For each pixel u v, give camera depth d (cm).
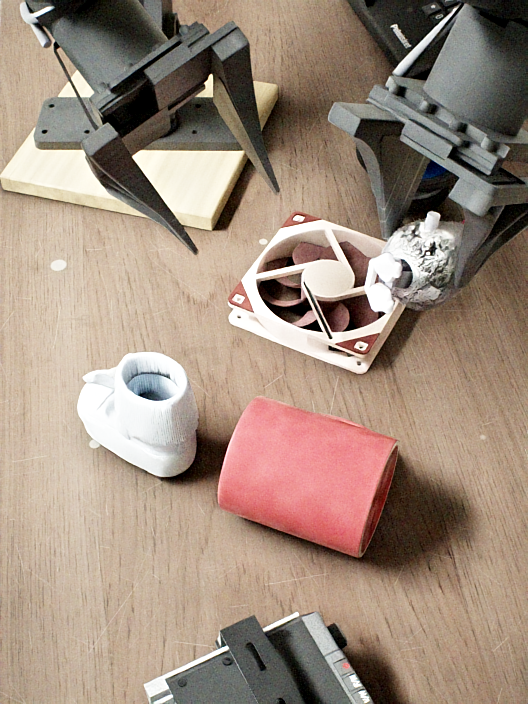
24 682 61.2
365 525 61.4
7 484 70.7
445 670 61.5
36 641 63.0
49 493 70.2
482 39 49.9
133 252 85.8
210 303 81.8
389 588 65.2
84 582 65.7
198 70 60.3
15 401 75.5
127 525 68.5
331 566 66.3
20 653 62.4
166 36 64.7
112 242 86.6
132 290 82.9
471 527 68.1
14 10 111.5
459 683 60.9
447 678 61.1
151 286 83.1
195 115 93.6
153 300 82.1
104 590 65.3
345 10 110.5
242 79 60.4
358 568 66.2
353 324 80.2
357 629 63.4
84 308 81.6
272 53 105.1
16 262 85.2
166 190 88.2
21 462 71.9
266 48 105.7
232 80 59.9
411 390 75.8
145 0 80.3
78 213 89.1
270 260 83.4
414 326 80.0
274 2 111.7
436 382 76.3
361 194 90.3
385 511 69.0
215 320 80.6
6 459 72.1
